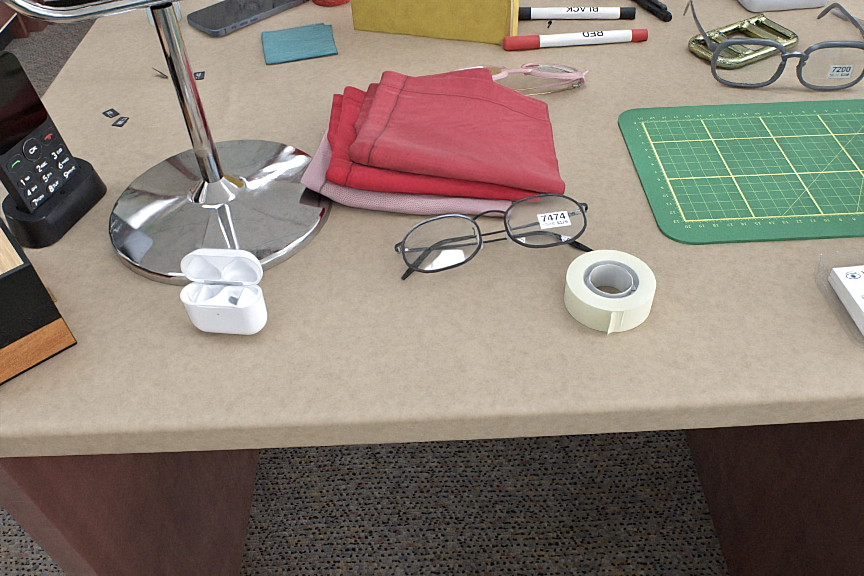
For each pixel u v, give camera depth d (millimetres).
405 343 446
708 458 1146
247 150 585
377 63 703
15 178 505
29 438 416
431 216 532
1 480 543
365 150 524
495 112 593
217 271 447
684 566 1090
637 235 506
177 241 507
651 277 449
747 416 414
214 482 1018
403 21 734
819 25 722
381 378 427
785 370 416
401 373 429
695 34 717
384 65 700
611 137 594
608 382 417
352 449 1270
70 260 517
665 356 428
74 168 552
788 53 612
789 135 580
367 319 462
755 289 464
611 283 469
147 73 715
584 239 506
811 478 816
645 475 1204
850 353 423
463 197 533
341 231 525
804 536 837
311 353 444
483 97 603
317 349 446
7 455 428
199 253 434
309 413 412
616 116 616
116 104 674
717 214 514
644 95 638
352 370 433
